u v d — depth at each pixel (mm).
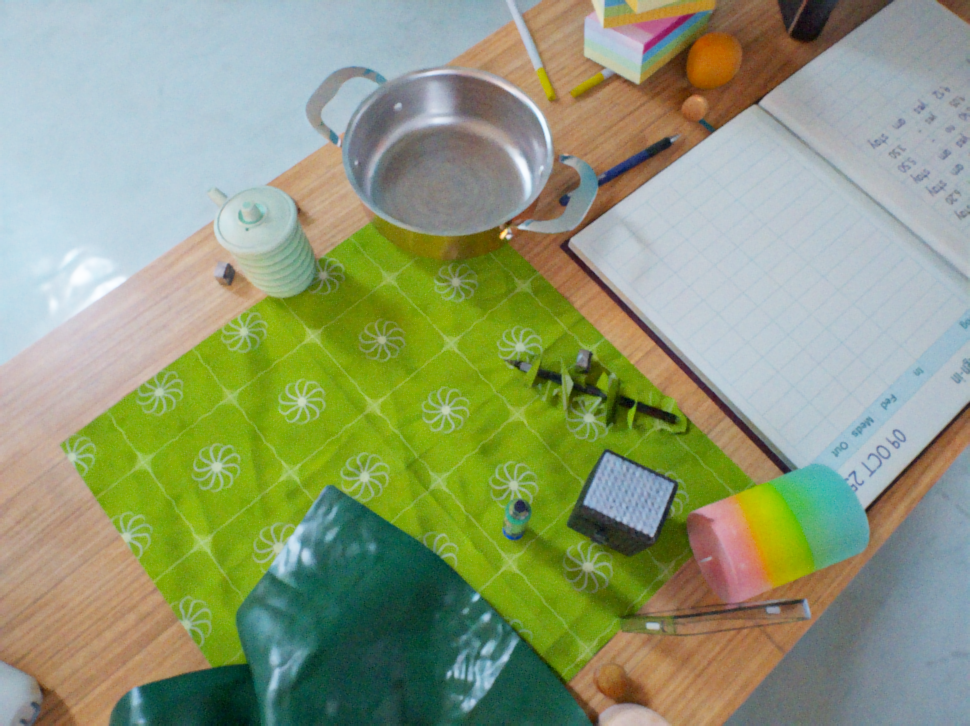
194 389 536
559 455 519
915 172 601
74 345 551
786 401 523
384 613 456
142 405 531
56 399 534
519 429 526
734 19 683
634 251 570
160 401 533
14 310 1601
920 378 530
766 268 565
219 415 529
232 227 493
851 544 441
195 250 583
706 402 536
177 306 564
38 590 482
